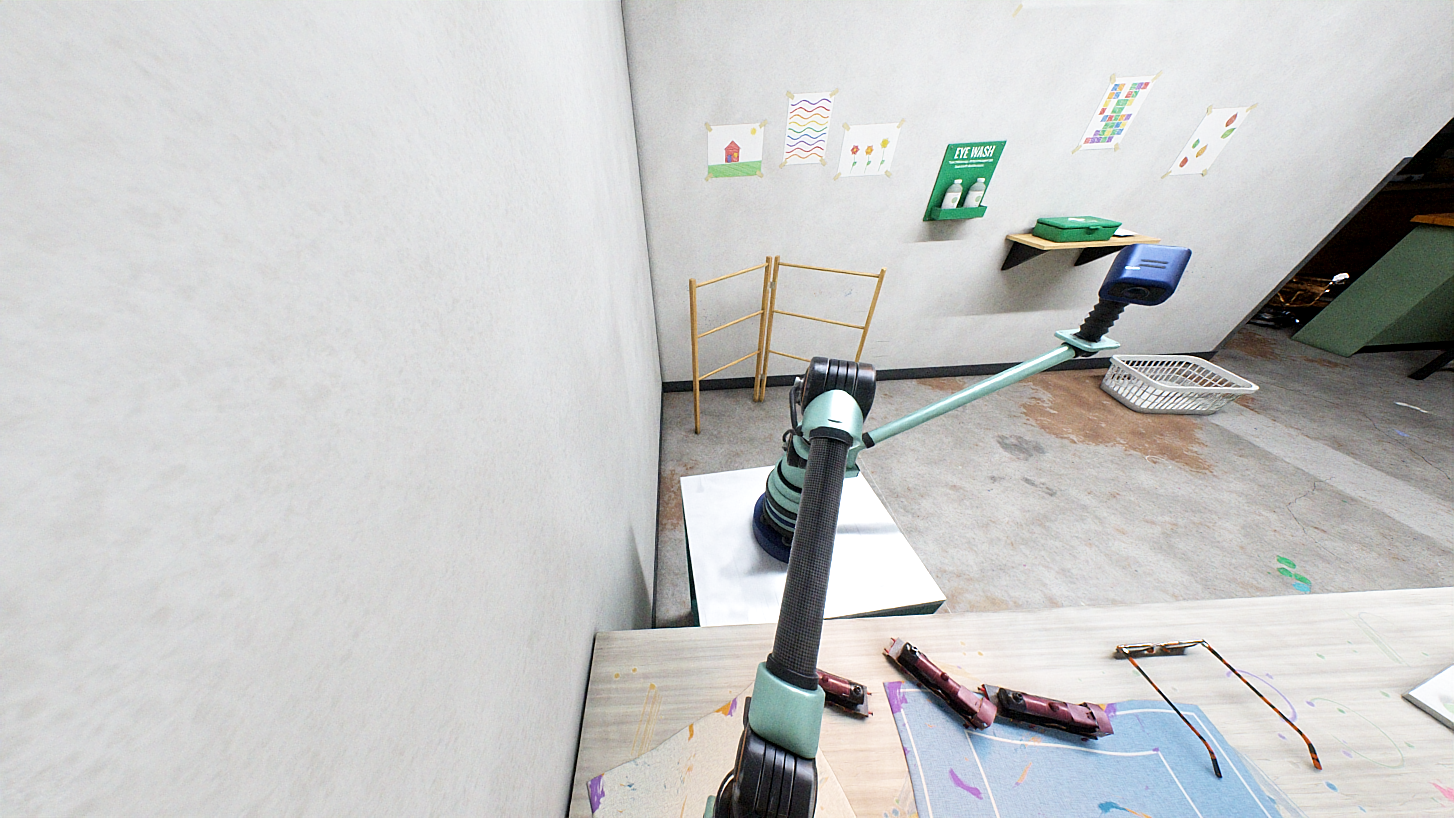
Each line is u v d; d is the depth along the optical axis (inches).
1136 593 56.37
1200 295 92.43
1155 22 60.92
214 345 5.36
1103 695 19.84
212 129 5.47
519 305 15.50
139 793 4.42
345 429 7.33
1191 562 59.79
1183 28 61.48
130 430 4.51
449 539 10.25
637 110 66.00
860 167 72.59
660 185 73.51
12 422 3.72
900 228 80.09
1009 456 80.24
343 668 7.02
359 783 7.21
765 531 29.33
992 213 78.76
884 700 20.10
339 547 7.07
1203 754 17.82
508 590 13.30
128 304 4.55
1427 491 68.32
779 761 8.85
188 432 5.03
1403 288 95.66
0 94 3.76
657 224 78.04
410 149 9.58
